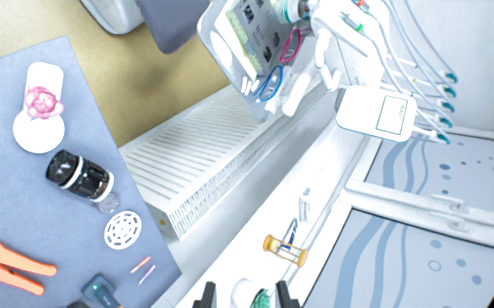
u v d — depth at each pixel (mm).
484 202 992
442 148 1374
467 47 1276
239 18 570
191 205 859
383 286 825
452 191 1097
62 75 417
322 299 839
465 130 1426
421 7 1330
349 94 679
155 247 677
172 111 1551
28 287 419
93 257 539
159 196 874
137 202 610
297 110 1378
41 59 401
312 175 987
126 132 1340
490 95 1307
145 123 1421
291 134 1400
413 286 795
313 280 883
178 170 994
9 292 402
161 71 1441
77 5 1029
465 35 1253
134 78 1320
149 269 673
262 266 784
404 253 908
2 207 387
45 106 360
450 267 808
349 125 633
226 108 1449
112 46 1195
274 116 1229
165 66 1455
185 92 1604
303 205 916
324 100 1707
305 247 1033
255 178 1127
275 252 739
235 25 587
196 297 573
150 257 669
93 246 536
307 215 926
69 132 462
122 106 1296
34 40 930
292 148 1277
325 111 1561
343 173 1369
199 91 1695
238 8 561
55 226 466
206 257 820
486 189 1047
